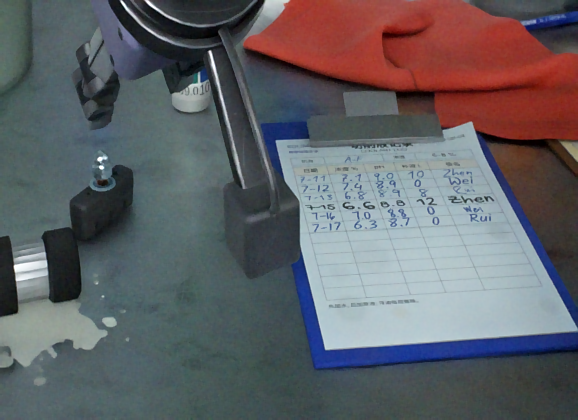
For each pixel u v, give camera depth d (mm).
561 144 769
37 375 554
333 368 568
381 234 665
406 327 591
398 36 886
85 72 472
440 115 792
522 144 773
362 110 770
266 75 847
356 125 763
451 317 600
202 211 685
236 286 622
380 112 771
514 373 570
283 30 907
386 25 852
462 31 925
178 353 572
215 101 402
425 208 691
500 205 697
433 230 671
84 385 549
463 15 955
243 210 392
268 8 956
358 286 620
